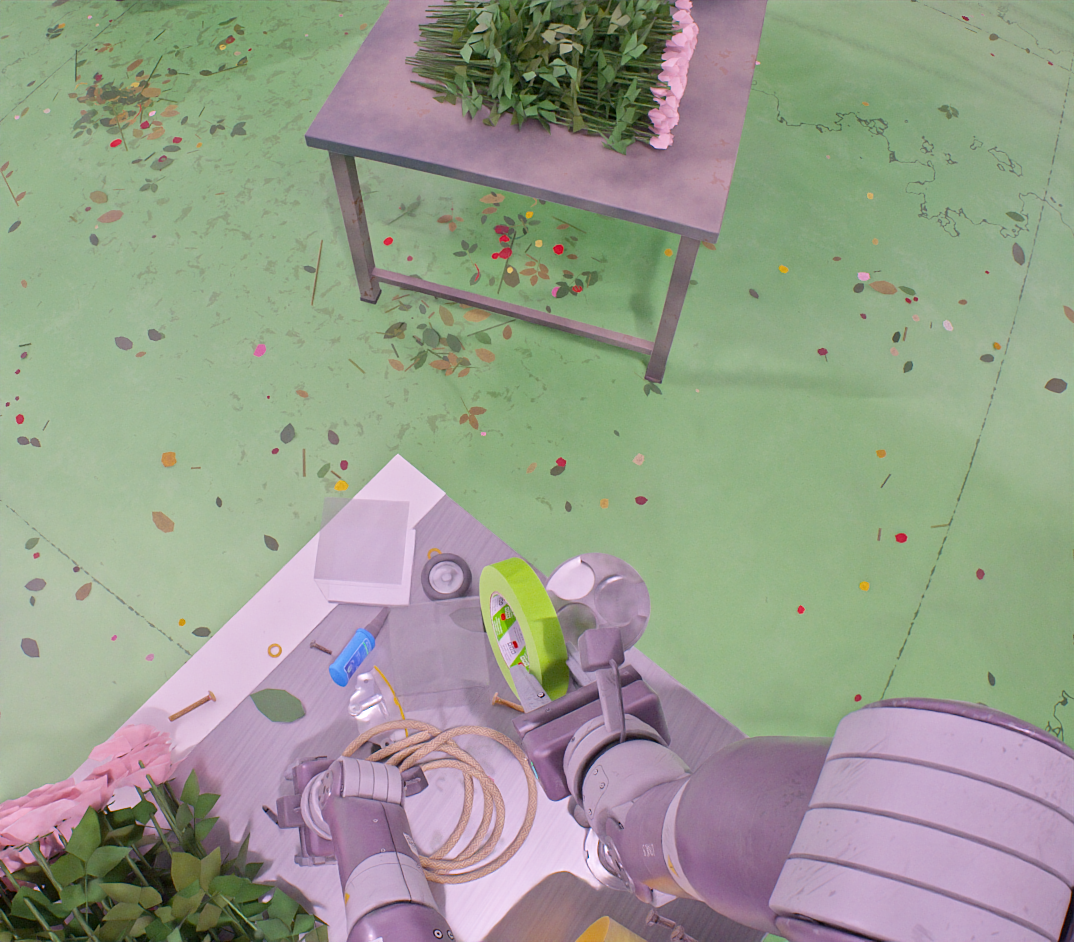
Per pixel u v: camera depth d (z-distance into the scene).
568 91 1.678
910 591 1.852
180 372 2.284
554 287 2.336
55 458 2.181
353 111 1.844
